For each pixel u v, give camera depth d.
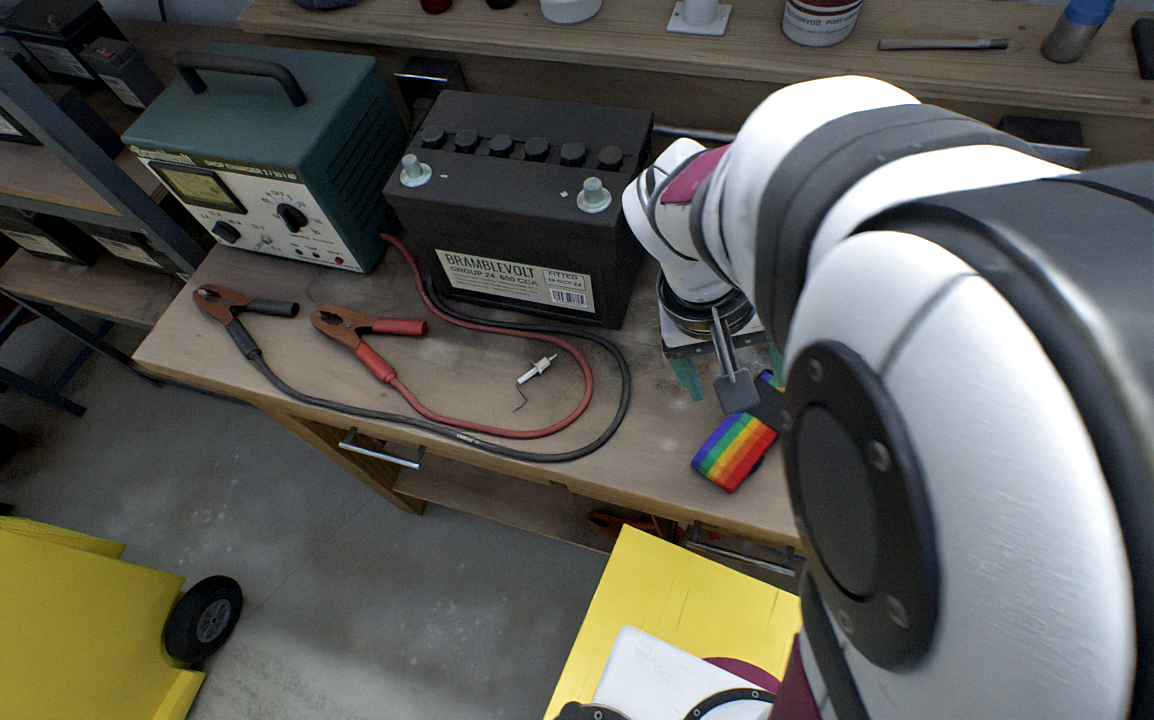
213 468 1.709
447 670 1.383
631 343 0.717
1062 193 0.055
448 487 1.371
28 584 1.009
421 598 1.469
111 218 0.868
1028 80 0.604
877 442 0.059
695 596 0.606
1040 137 0.623
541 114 0.642
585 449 0.647
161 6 1.045
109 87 0.971
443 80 0.777
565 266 0.637
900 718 0.071
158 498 1.681
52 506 1.704
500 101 0.660
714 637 0.586
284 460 1.697
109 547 1.380
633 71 0.736
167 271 1.321
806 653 0.134
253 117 0.679
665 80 0.734
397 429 0.694
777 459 0.627
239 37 1.020
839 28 0.645
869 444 0.061
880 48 0.647
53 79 1.017
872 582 0.065
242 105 0.693
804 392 0.077
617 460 0.646
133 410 1.838
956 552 0.051
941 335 0.052
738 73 0.674
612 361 0.707
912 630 0.057
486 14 0.768
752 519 0.600
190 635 1.331
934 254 0.055
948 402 0.051
